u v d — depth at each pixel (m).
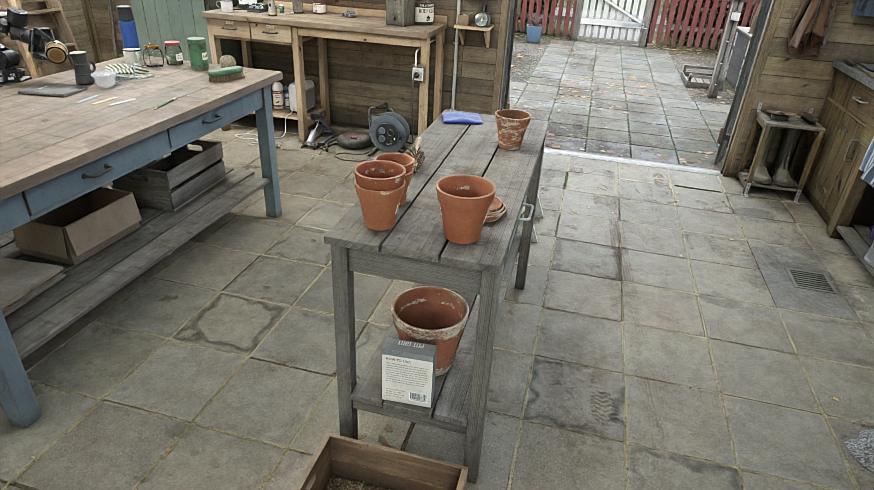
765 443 1.963
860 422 2.070
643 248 3.156
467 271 1.428
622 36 9.048
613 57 8.100
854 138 3.306
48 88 2.432
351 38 3.930
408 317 1.854
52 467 1.741
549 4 9.896
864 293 2.855
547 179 3.968
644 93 6.299
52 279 2.158
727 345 2.431
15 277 2.113
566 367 2.257
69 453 1.788
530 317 2.539
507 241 1.460
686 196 3.827
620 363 2.294
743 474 1.845
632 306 2.654
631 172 4.167
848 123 3.411
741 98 4.259
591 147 4.607
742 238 3.320
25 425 1.860
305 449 1.847
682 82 6.879
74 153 1.839
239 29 4.088
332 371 2.173
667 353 2.364
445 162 1.929
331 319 2.454
